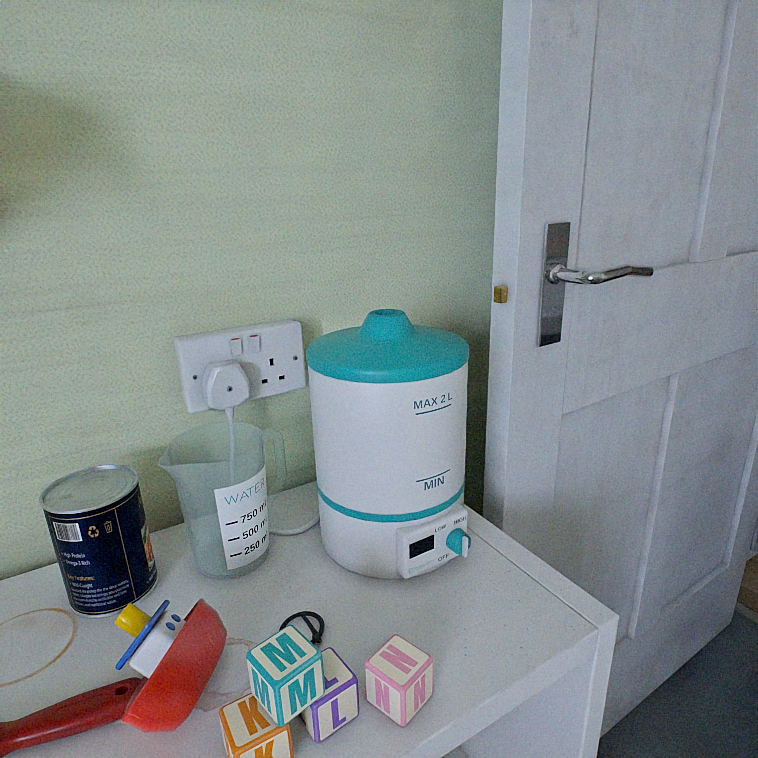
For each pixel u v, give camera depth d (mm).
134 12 507
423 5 654
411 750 381
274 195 624
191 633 395
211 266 609
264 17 566
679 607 1175
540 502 767
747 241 930
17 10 463
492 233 809
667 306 816
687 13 683
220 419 665
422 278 765
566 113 593
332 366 488
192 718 408
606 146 664
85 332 560
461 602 514
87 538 480
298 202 641
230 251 615
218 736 394
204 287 611
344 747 384
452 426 519
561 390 723
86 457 595
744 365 1058
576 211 645
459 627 485
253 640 478
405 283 752
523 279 626
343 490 528
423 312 783
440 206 748
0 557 576
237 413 674
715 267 865
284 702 351
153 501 649
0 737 378
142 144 540
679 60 698
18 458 559
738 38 735
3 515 567
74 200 523
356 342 520
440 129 714
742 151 818
